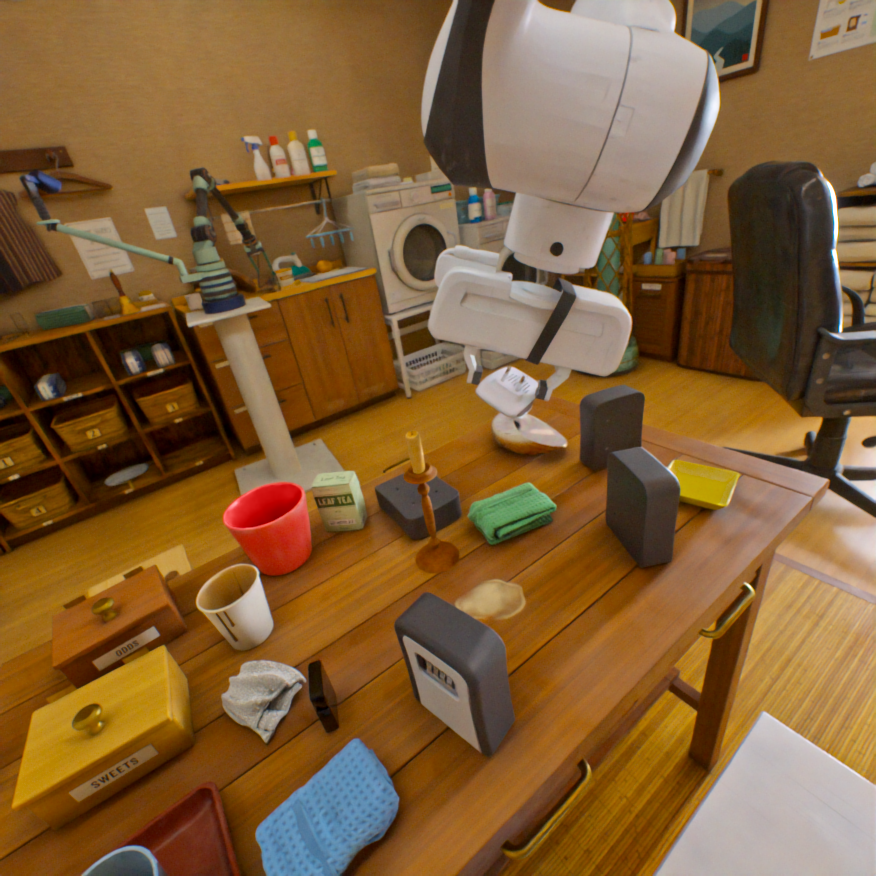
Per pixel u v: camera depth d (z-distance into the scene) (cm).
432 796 35.7
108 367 211.9
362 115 279.3
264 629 51.5
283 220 272.2
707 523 57.0
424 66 291.6
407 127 297.6
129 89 215.7
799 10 200.4
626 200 29.3
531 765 36.5
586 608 48.9
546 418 88.9
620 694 40.3
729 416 216.0
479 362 326.2
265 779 38.8
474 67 23.9
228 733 42.9
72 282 225.6
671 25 30.3
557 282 46.2
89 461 251.9
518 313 44.0
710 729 88.1
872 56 188.7
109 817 38.1
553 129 26.0
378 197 251.1
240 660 50.0
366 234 263.4
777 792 35.6
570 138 26.2
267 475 235.5
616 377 276.9
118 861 29.4
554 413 90.2
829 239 104.6
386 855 32.9
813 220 103.4
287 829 32.6
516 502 61.9
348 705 43.4
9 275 205.4
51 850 36.7
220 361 231.7
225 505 218.4
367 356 279.4
